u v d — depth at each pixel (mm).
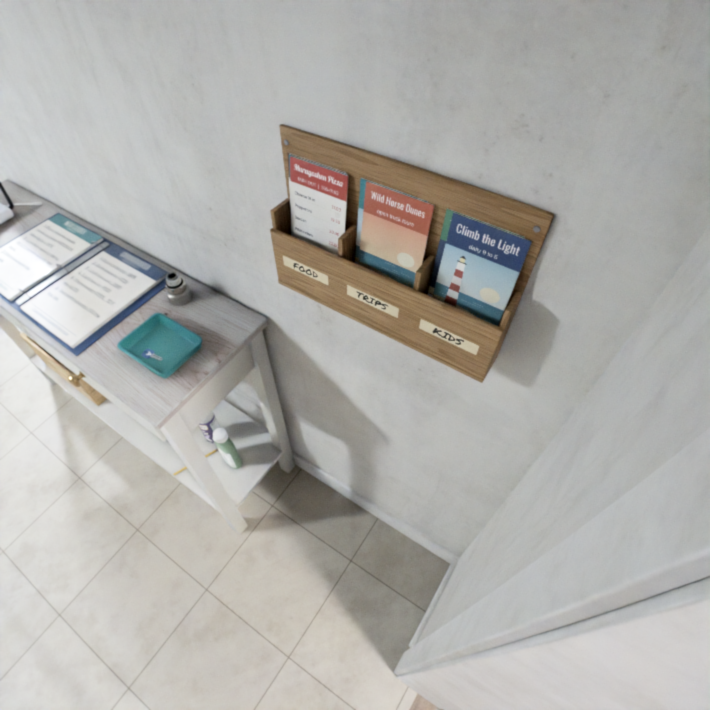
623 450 330
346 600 1346
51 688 1177
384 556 1429
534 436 753
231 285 1005
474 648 426
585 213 456
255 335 987
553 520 436
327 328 897
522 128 434
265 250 835
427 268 596
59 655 1231
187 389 876
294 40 507
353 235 646
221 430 1297
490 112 442
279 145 635
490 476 925
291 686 1203
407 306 627
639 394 363
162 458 1436
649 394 335
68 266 1097
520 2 362
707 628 158
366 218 612
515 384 694
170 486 1569
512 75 406
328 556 1428
